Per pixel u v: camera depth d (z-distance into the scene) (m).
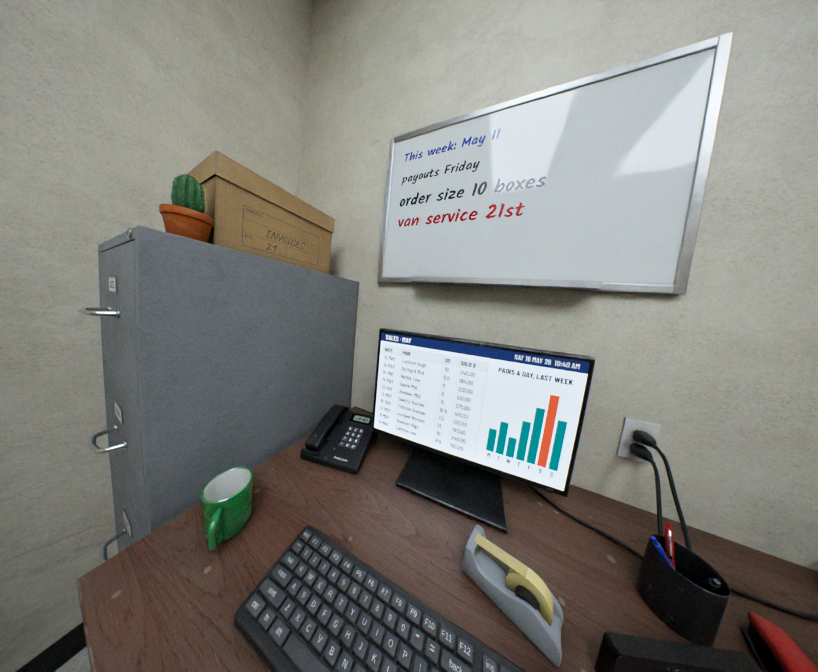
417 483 0.509
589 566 0.361
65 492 0.512
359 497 0.465
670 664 0.218
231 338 0.455
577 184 0.519
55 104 0.438
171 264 0.351
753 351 0.405
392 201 0.772
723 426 0.428
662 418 0.472
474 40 0.628
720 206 0.418
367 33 0.813
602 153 0.493
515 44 0.578
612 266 0.495
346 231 0.898
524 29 0.566
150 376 0.343
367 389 0.877
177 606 0.265
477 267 0.644
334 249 0.934
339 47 0.884
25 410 0.452
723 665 0.217
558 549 0.387
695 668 0.216
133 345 0.349
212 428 0.438
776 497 0.396
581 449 0.548
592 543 0.402
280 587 0.288
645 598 0.315
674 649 0.227
